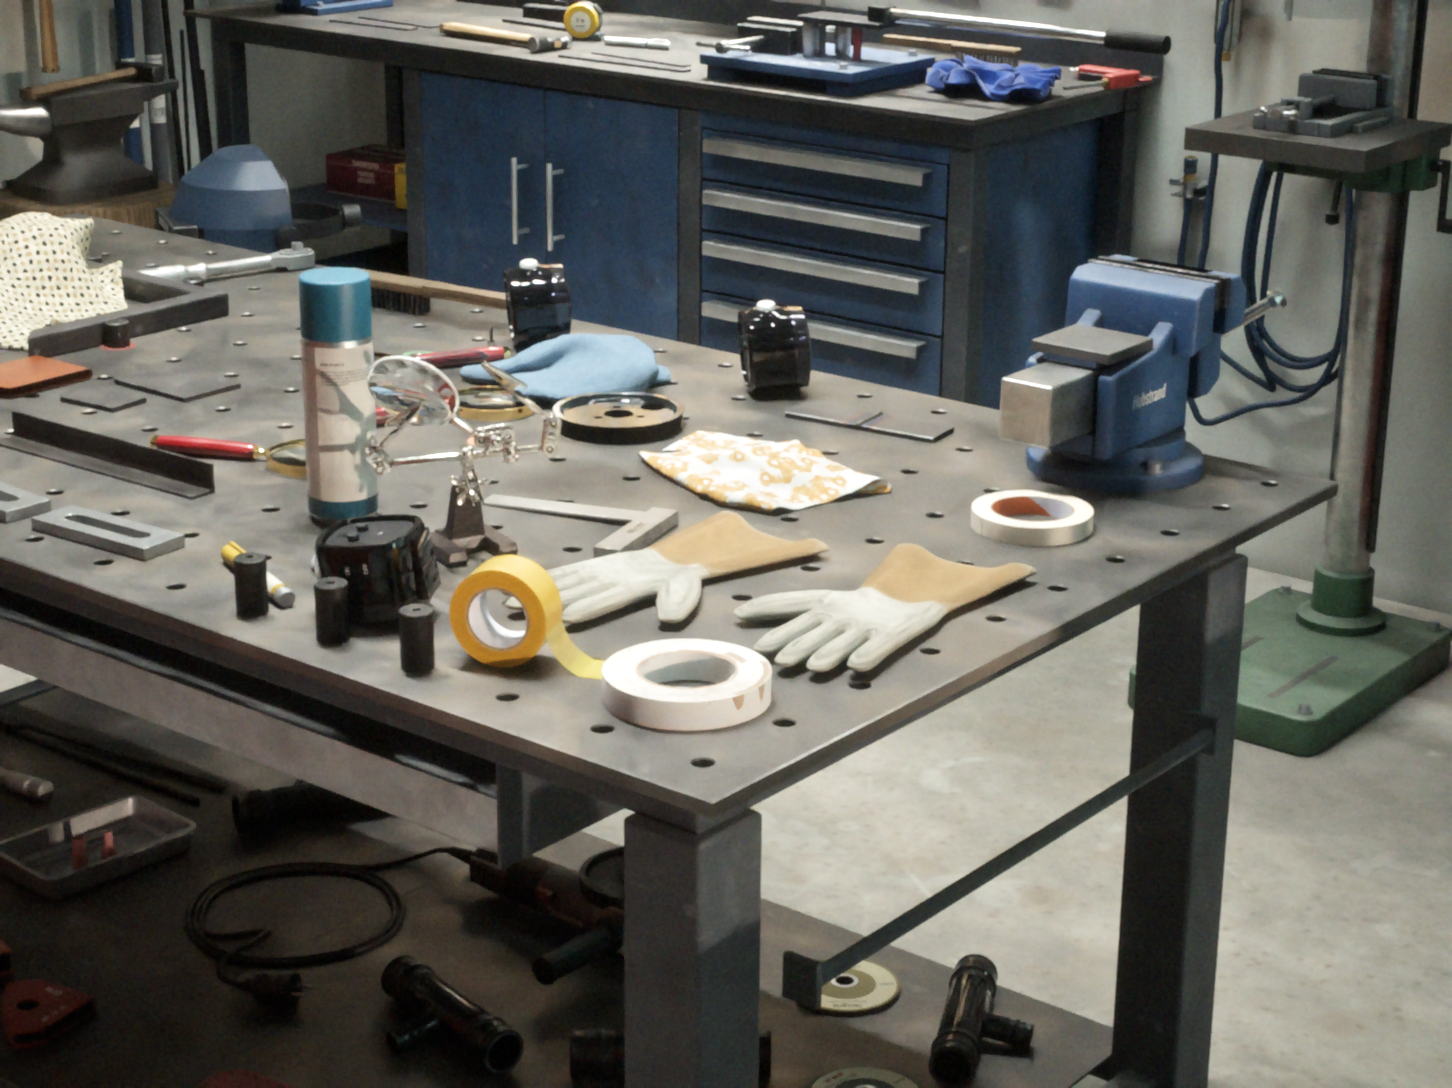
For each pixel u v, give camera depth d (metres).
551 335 3.068
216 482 2.585
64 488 2.563
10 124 5.471
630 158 4.891
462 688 2.081
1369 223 4.219
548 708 2.043
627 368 2.875
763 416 2.826
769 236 4.730
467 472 2.345
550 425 2.328
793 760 1.953
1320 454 4.781
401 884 3.185
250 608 2.226
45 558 2.367
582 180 4.981
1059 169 4.730
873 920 3.548
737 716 2.014
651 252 4.916
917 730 4.173
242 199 3.765
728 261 4.806
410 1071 2.769
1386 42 4.124
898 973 2.983
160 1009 2.890
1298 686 4.193
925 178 4.483
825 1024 2.871
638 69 4.812
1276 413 4.817
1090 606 2.273
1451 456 4.620
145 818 3.329
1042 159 4.677
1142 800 2.697
